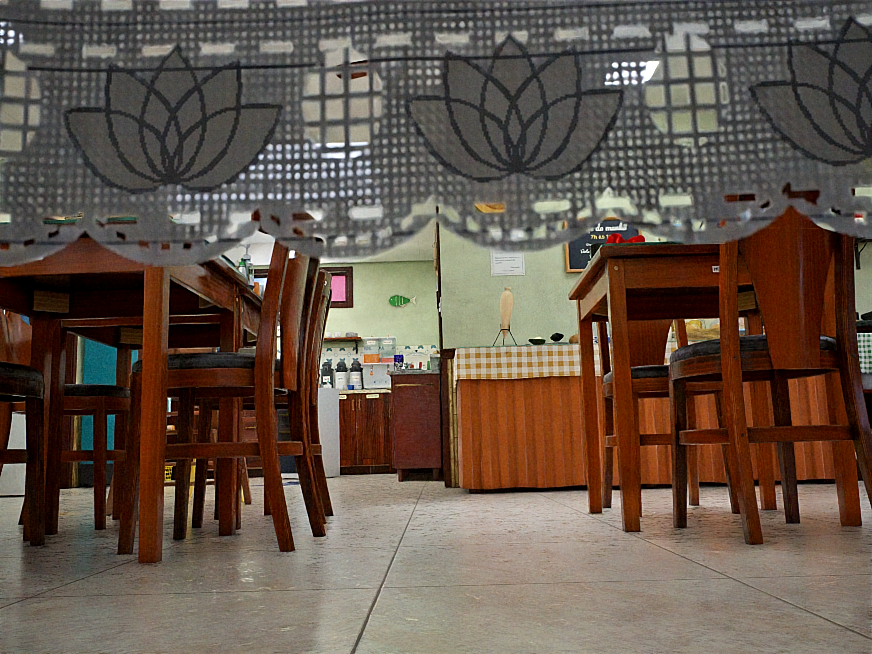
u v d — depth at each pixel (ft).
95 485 8.928
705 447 14.039
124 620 3.820
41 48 14.300
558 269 17.038
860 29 0.801
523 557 5.632
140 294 8.241
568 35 14.367
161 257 0.786
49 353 8.209
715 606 3.758
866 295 16.900
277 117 0.808
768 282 6.441
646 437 8.759
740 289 9.201
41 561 6.174
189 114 0.808
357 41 0.816
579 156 0.793
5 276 6.277
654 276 7.446
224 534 7.779
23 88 15.813
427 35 0.813
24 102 0.799
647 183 0.784
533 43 0.812
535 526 7.833
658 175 0.785
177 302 8.212
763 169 0.778
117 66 0.817
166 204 0.790
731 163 0.783
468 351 14.289
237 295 8.217
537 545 6.302
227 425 7.930
